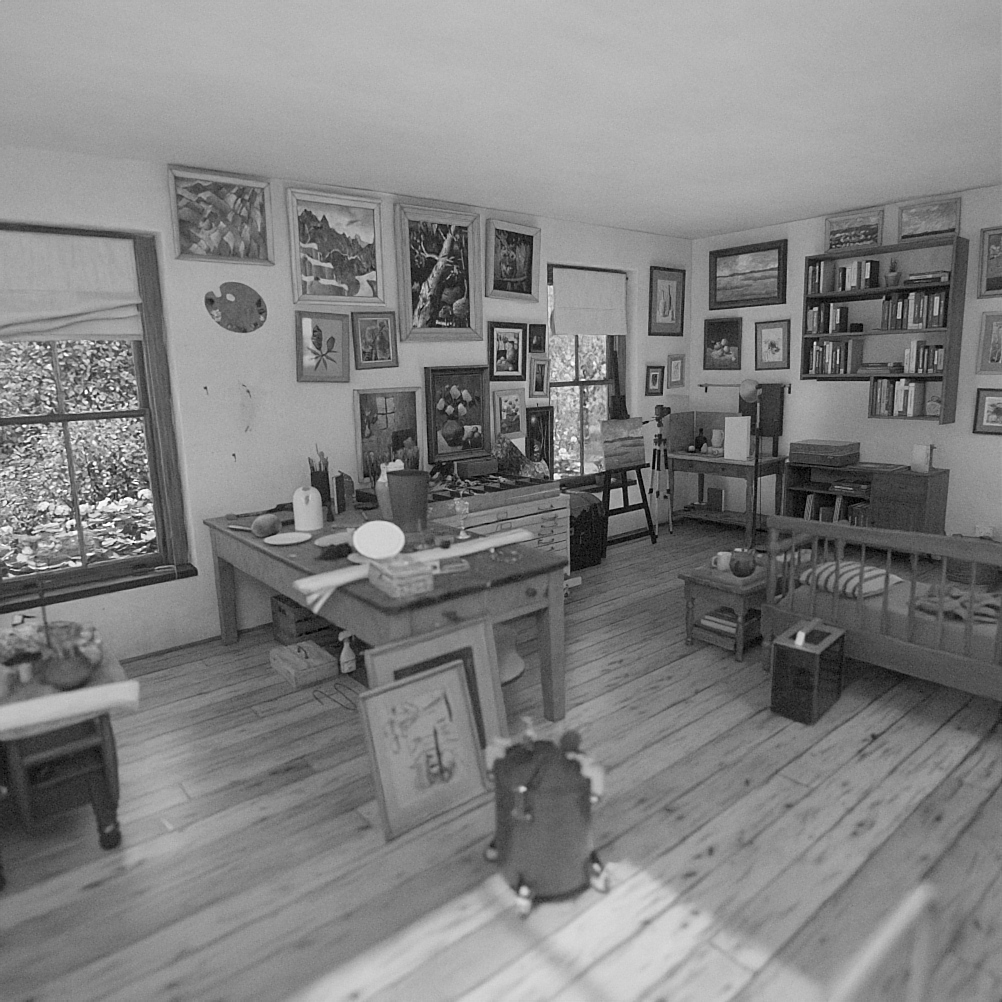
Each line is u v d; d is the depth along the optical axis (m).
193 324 3.963
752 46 2.596
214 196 3.929
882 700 3.262
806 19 2.391
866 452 5.722
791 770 2.729
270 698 3.472
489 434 5.350
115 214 3.648
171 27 2.315
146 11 2.206
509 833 2.060
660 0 2.246
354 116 3.212
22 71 2.592
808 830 2.375
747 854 2.269
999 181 4.677
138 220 3.720
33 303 3.501
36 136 3.244
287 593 3.266
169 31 2.342
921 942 1.066
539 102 3.110
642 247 6.272
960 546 2.833
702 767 2.771
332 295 4.457
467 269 5.068
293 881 2.207
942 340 5.177
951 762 2.741
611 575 5.344
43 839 2.433
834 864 2.208
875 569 3.468
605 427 5.752
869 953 0.902
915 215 5.178
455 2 2.226
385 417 4.789
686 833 2.382
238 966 1.888
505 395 5.437
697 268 6.704
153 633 4.033
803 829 2.381
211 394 4.074
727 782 2.665
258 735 3.118
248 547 3.602
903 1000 1.721
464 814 2.524
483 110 3.190
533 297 5.487
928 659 2.978
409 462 4.403
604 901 2.089
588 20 2.368
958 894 2.060
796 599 3.504
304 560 3.130
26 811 2.128
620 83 2.922
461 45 2.531
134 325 3.841
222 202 3.961
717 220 5.829
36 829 2.488
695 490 7.075
